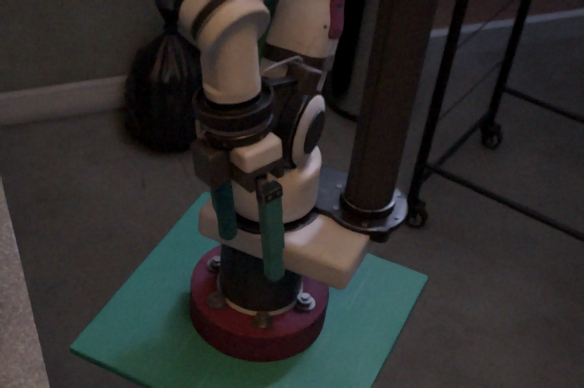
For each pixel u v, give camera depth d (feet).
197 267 3.682
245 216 3.178
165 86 8.488
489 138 9.118
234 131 2.489
